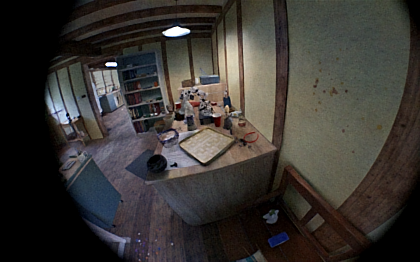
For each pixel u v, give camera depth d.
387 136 0.184
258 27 0.709
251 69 0.918
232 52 1.266
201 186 0.618
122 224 0.555
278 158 0.732
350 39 0.250
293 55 0.498
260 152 0.709
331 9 0.270
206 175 0.604
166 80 2.356
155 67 2.173
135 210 0.763
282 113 0.639
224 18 1.324
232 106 1.536
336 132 0.352
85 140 1.683
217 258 0.504
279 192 0.624
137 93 2.029
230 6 1.067
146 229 0.614
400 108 0.147
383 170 0.178
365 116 0.249
